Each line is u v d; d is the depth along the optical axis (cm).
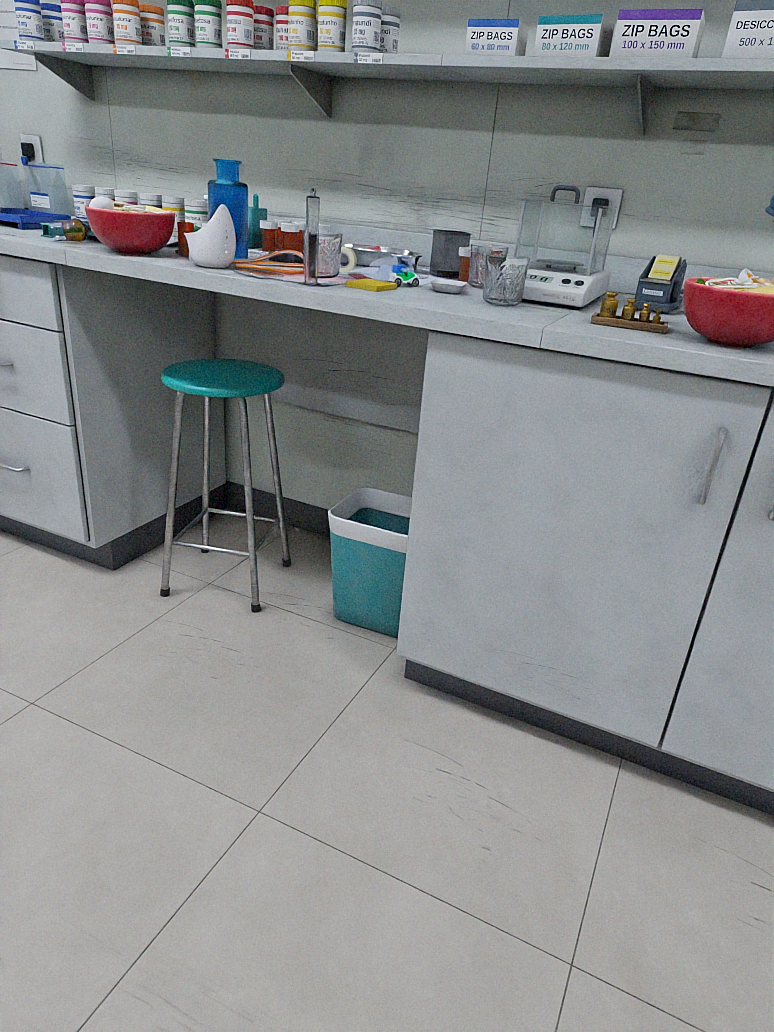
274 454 199.6
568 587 137.5
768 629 123.8
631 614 133.9
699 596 126.9
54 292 168.8
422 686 171.8
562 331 118.6
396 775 145.7
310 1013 104.0
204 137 204.8
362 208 192.1
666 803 145.1
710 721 134.9
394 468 217.4
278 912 117.2
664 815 142.3
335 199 194.5
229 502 251.8
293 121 191.7
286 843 129.1
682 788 149.2
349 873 124.7
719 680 131.1
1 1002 102.4
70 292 170.4
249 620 190.9
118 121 215.3
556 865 129.7
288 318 208.7
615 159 162.4
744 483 118.7
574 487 129.6
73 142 225.1
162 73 203.3
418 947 113.9
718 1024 107.6
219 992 105.6
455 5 165.3
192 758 145.5
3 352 183.1
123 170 220.8
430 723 160.4
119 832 128.6
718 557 125.0
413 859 128.2
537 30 144.3
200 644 179.7
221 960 109.7
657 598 130.5
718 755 136.7
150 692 162.3
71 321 172.7
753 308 109.0
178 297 203.3
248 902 118.4
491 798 142.3
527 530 136.8
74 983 105.3
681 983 112.6
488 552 142.4
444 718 162.3
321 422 222.9
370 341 199.8
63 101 221.2
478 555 143.6
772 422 111.8
